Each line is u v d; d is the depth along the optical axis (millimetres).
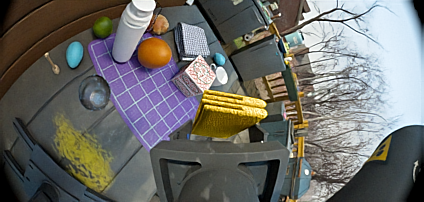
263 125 2297
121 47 254
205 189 54
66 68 197
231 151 76
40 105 117
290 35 1567
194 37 536
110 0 291
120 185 255
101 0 253
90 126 242
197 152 75
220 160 74
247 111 118
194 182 64
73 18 202
